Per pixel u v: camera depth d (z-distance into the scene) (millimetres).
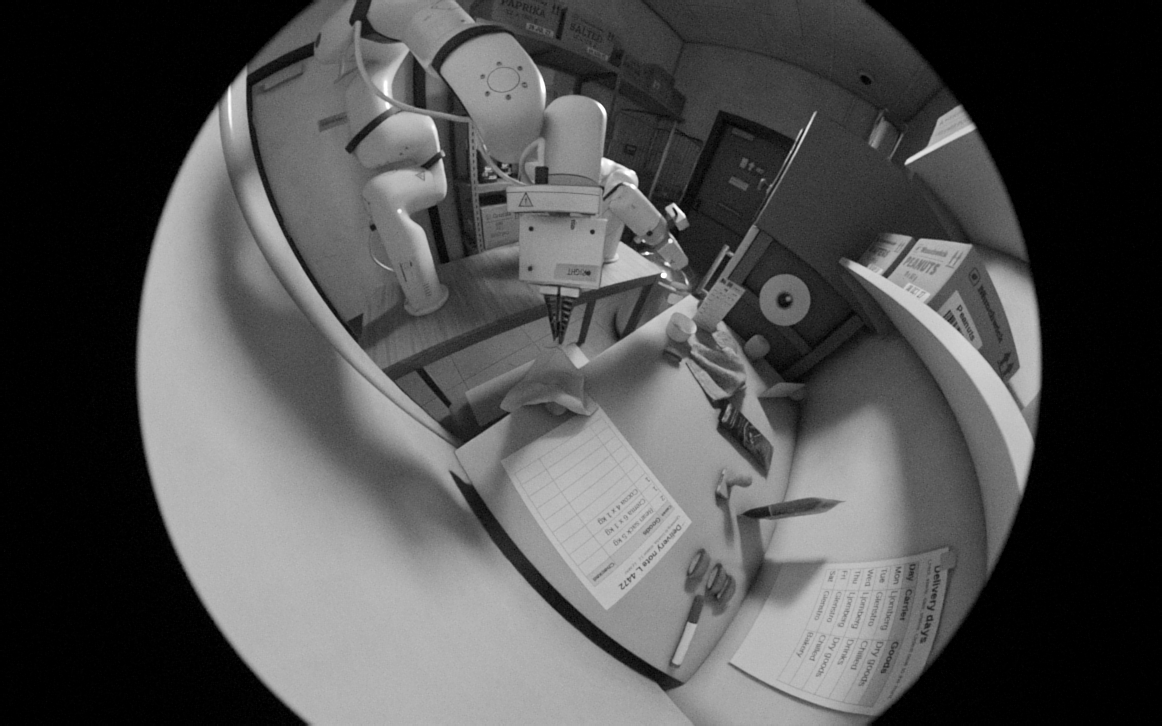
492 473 296
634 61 688
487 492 277
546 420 369
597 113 141
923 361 126
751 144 1177
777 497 346
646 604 213
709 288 2443
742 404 487
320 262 701
